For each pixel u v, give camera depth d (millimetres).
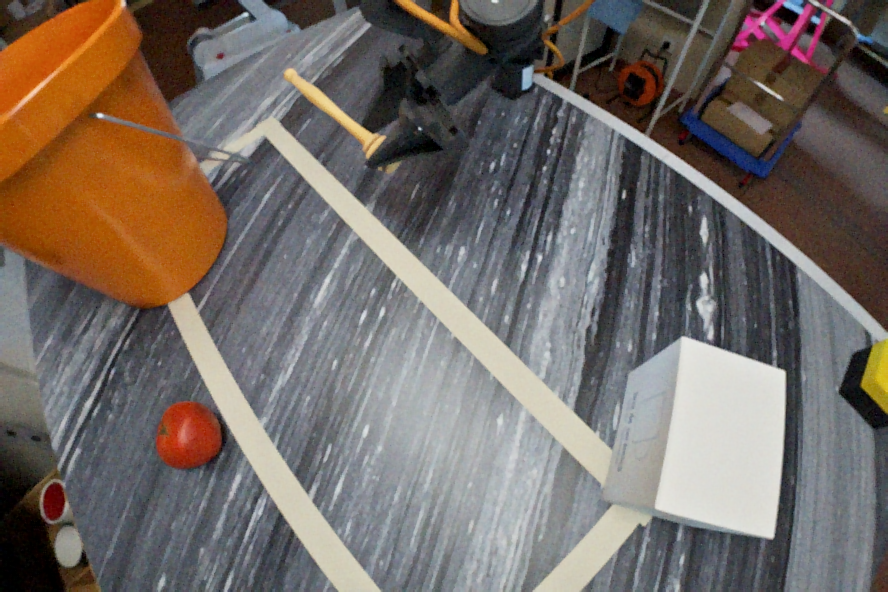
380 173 476
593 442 320
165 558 274
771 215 1444
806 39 2376
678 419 227
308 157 497
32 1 1205
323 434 331
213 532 288
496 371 354
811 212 1454
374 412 340
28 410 466
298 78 340
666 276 395
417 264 410
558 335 369
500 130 508
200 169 381
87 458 314
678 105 1776
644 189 454
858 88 2051
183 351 371
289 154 503
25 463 511
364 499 305
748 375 237
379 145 329
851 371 321
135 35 231
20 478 516
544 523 291
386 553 284
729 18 1288
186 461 276
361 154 495
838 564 244
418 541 288
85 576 448
